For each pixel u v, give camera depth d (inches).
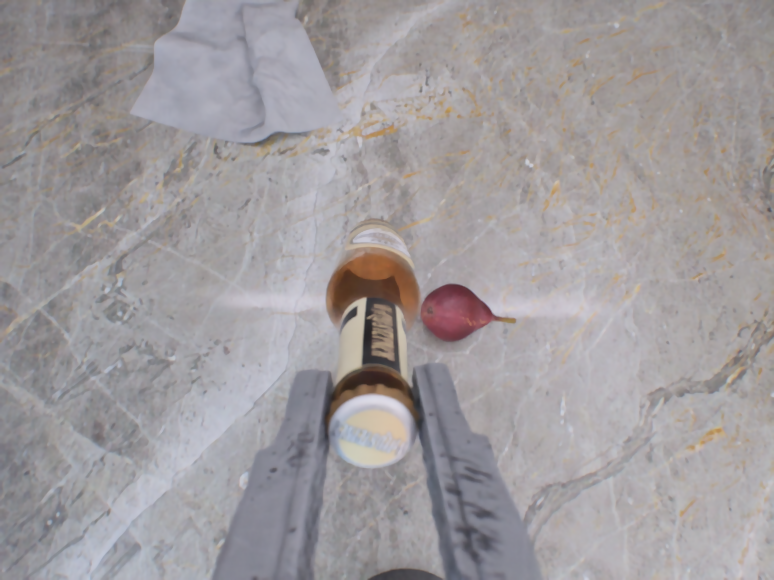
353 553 16.30
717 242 20.10
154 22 23.37
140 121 21.59
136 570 16.06
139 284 19.19
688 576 16.22
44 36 23.01
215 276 19.34
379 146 21.34
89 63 22.55
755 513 16.86
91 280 19.21
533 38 23.37
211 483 16.93
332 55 22.89
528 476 17.14
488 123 21.80
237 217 20.17
